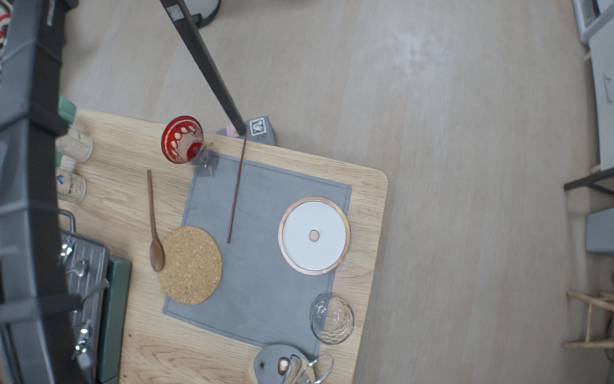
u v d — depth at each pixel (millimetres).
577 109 1533
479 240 1413
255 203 717
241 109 1520
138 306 677
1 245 171
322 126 1504
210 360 658
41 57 207
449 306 1364
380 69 1556
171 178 727
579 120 1522
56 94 226
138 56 1580
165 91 1541
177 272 681
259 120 1341
